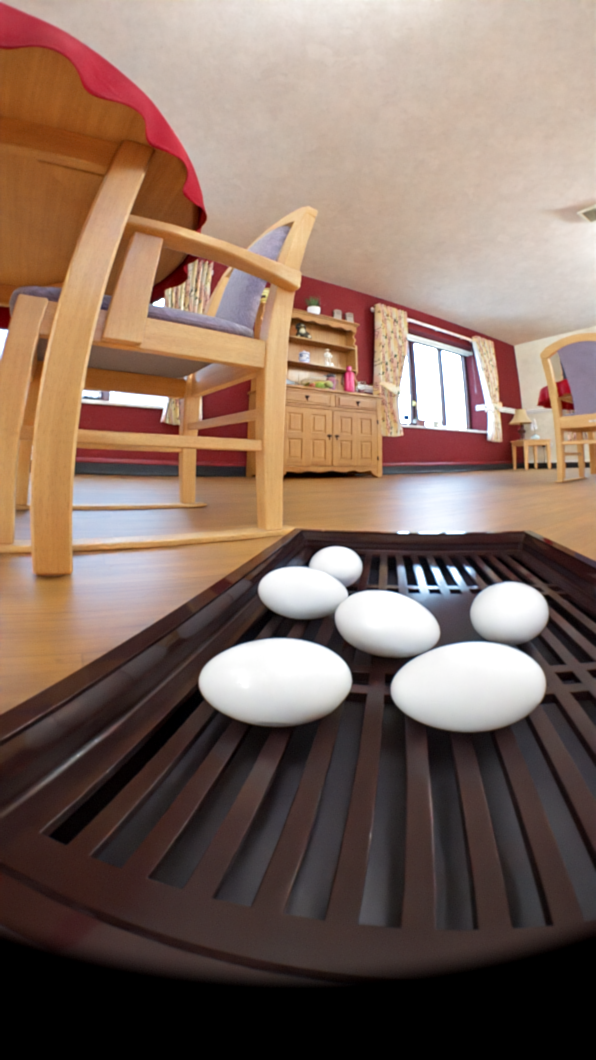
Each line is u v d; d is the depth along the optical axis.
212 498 1.188
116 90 0.294
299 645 0.117
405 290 3.647
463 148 1.625
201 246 0.556
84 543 0.439
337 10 0.809
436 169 1.840
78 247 0.367
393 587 0.266
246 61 1.098
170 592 0.316
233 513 0.865
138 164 0.413
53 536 0.323
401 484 1.997
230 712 0.096
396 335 3.675
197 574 0.379
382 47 0.997
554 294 3.416
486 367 4.473
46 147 0.351
